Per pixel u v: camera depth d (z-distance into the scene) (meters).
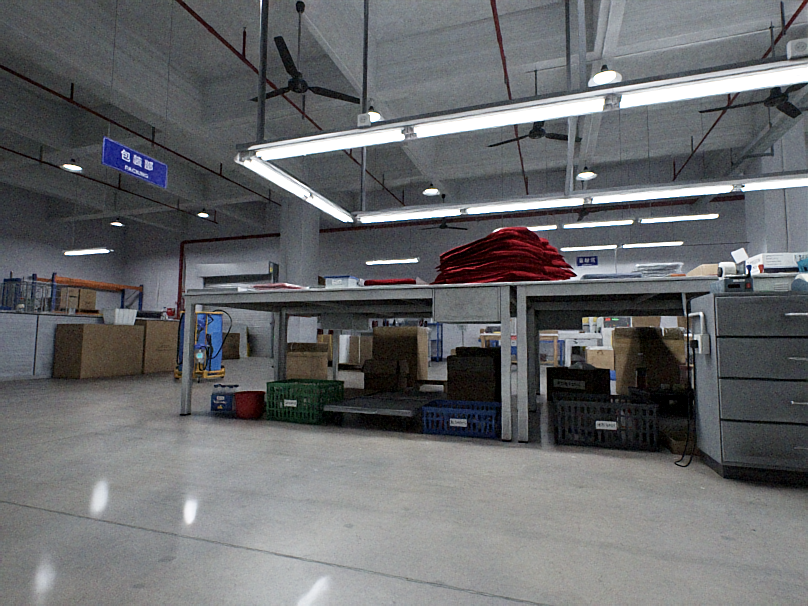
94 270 14.660
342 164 10.158
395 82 6.202
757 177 3.847
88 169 11.248
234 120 7.141
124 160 4.127
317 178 10.346
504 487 1.699
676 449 2.225
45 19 5.068
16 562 1.103
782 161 7.250
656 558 1.152
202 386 5.148
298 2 4.592
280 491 1.632
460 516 1.415
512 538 1.261
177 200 11.689
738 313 1.830
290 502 1.524
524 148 8.839
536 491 1.657
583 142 7.816
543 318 4.282
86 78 5.622
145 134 7.691
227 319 13.986
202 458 2.070
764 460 1.763
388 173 9.764
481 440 2.494
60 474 1.811
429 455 2.160
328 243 13.073
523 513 1.445
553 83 7.315
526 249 2.711
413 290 2.707
